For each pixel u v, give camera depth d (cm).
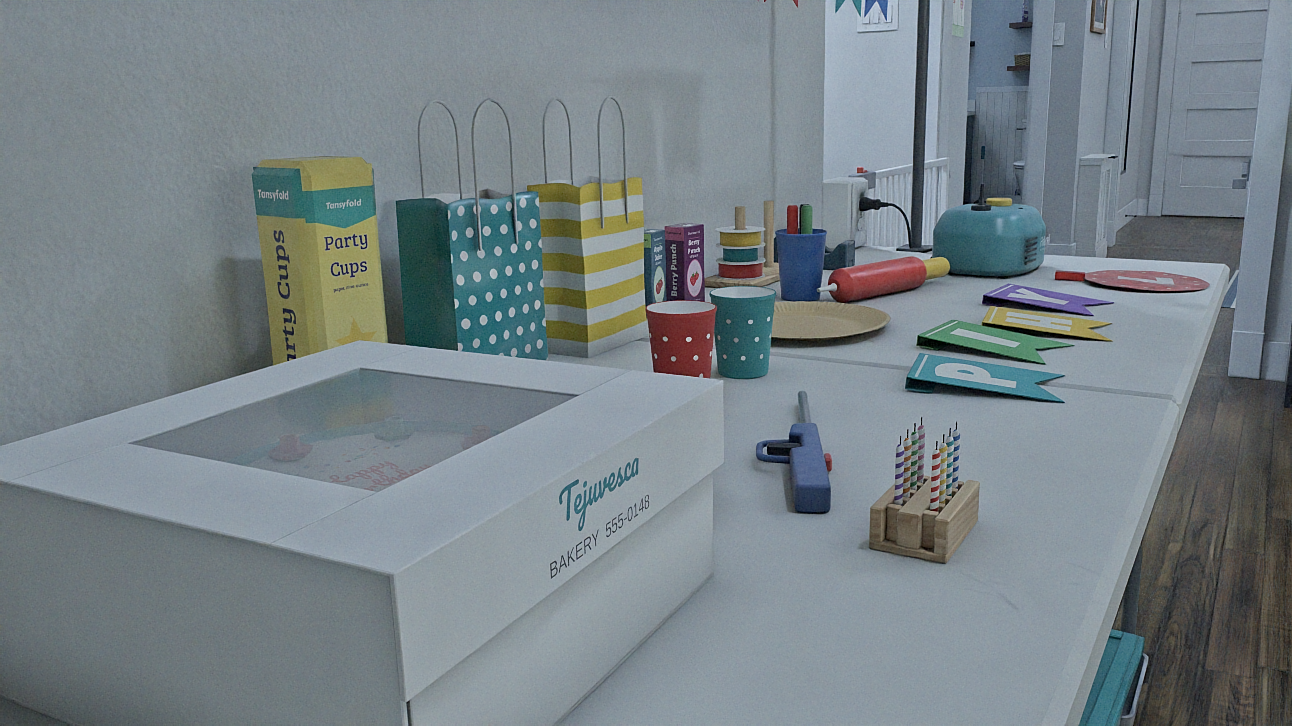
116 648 48.3
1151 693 183.9
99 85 85.5
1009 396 103.7
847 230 201.5
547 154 138.1
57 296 84.3
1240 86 819.6
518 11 130.1
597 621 53.1
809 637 58.4
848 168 442.1
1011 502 76.9
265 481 47.9
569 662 51.0
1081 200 622.8
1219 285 160.5
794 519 74.8
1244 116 822.5
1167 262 180.7
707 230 178.8
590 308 121.9
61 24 82.4
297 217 89.7
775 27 193.9
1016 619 59.9
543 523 46.8
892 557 68.3
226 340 98.4
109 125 86.6
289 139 102.3
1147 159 862.7
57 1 82.0
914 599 62.5
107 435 55.4
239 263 98.7
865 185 204.7
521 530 45.3
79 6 83.5
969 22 488.1
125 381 90.0
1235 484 279.4
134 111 88.3
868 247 207.0
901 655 56.3
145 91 89.0
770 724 50.4
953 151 486.5
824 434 93.4
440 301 107.2
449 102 121.1
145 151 89.5
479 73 125.1
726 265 166.3
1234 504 266.1
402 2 113.3
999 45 902.0
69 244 84.7
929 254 196.2
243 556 42.6
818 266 152.9
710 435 62.4
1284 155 361.7
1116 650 148.7
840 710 51.4
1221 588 221.7
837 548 69.8
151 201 90.4
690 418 59.7
